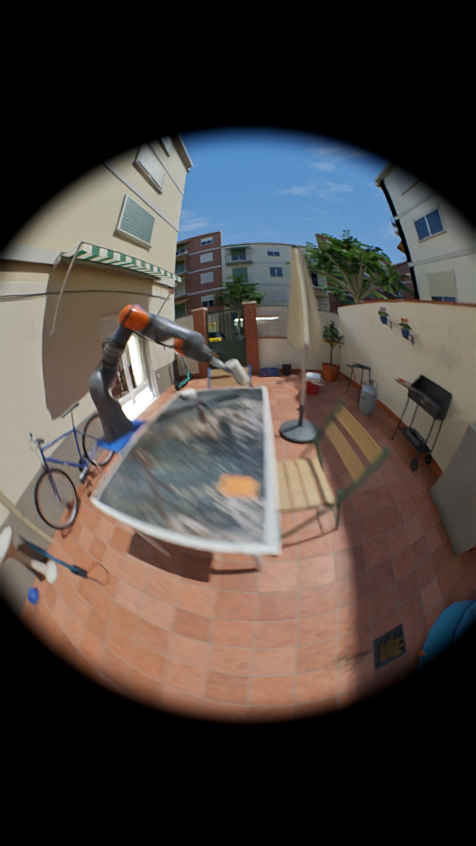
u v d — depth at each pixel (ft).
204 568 2.329
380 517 2.713
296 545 2.756
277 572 2.226
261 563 1.888
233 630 0.900
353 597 1.116
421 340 3.055
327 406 8.173
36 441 1.123
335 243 6.460
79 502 2.954
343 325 10.652
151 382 10.763
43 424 1.944
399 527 2.147
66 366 2.890
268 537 1.091
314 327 4.021
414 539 1.527
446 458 2.293
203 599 1.598
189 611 1.234
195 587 1.854
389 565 1.380
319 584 1.749
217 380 5.318
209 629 0.865
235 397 3.499
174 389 12.287
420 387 3.750
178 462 1.903
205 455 2.005
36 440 1.126
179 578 1.993
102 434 5.709
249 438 2.256
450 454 2.076
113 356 1.869
